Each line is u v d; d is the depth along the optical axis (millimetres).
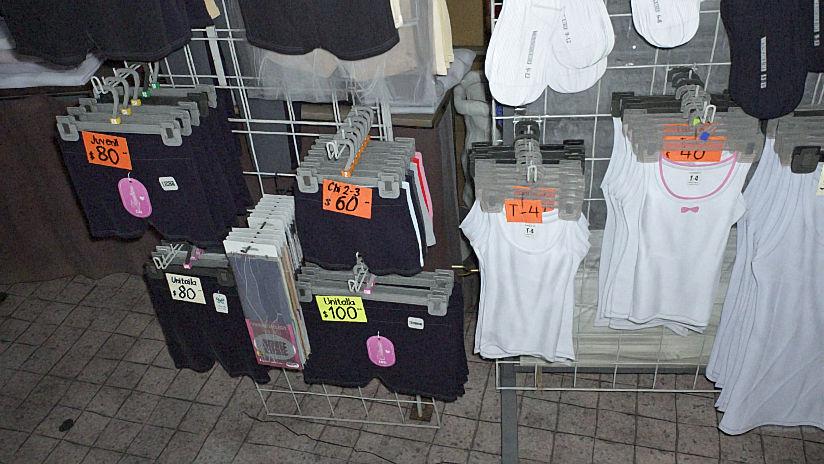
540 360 1916
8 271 2637
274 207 1555
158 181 1462
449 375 1669
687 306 1469
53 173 2377
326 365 1746
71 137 1445
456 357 1635
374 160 1436
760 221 1413
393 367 1693
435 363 1658
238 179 1622
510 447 1814
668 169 1294
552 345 1523
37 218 2519
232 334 1798
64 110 2213
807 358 1510
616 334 1807
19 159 2375
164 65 1592
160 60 1587
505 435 1844
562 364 1919
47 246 2586
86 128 1431
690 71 1306
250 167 1885
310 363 1749
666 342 1841
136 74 1422
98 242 2582
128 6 1233
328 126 1746
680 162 1313
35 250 2572
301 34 1234
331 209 1435
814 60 1267
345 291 1599
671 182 1307
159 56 1275
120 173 1473
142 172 1463
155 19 1237
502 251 1413
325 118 1760
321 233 1476
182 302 1778
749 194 1489
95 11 1247
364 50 1230
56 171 2380
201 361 1884
